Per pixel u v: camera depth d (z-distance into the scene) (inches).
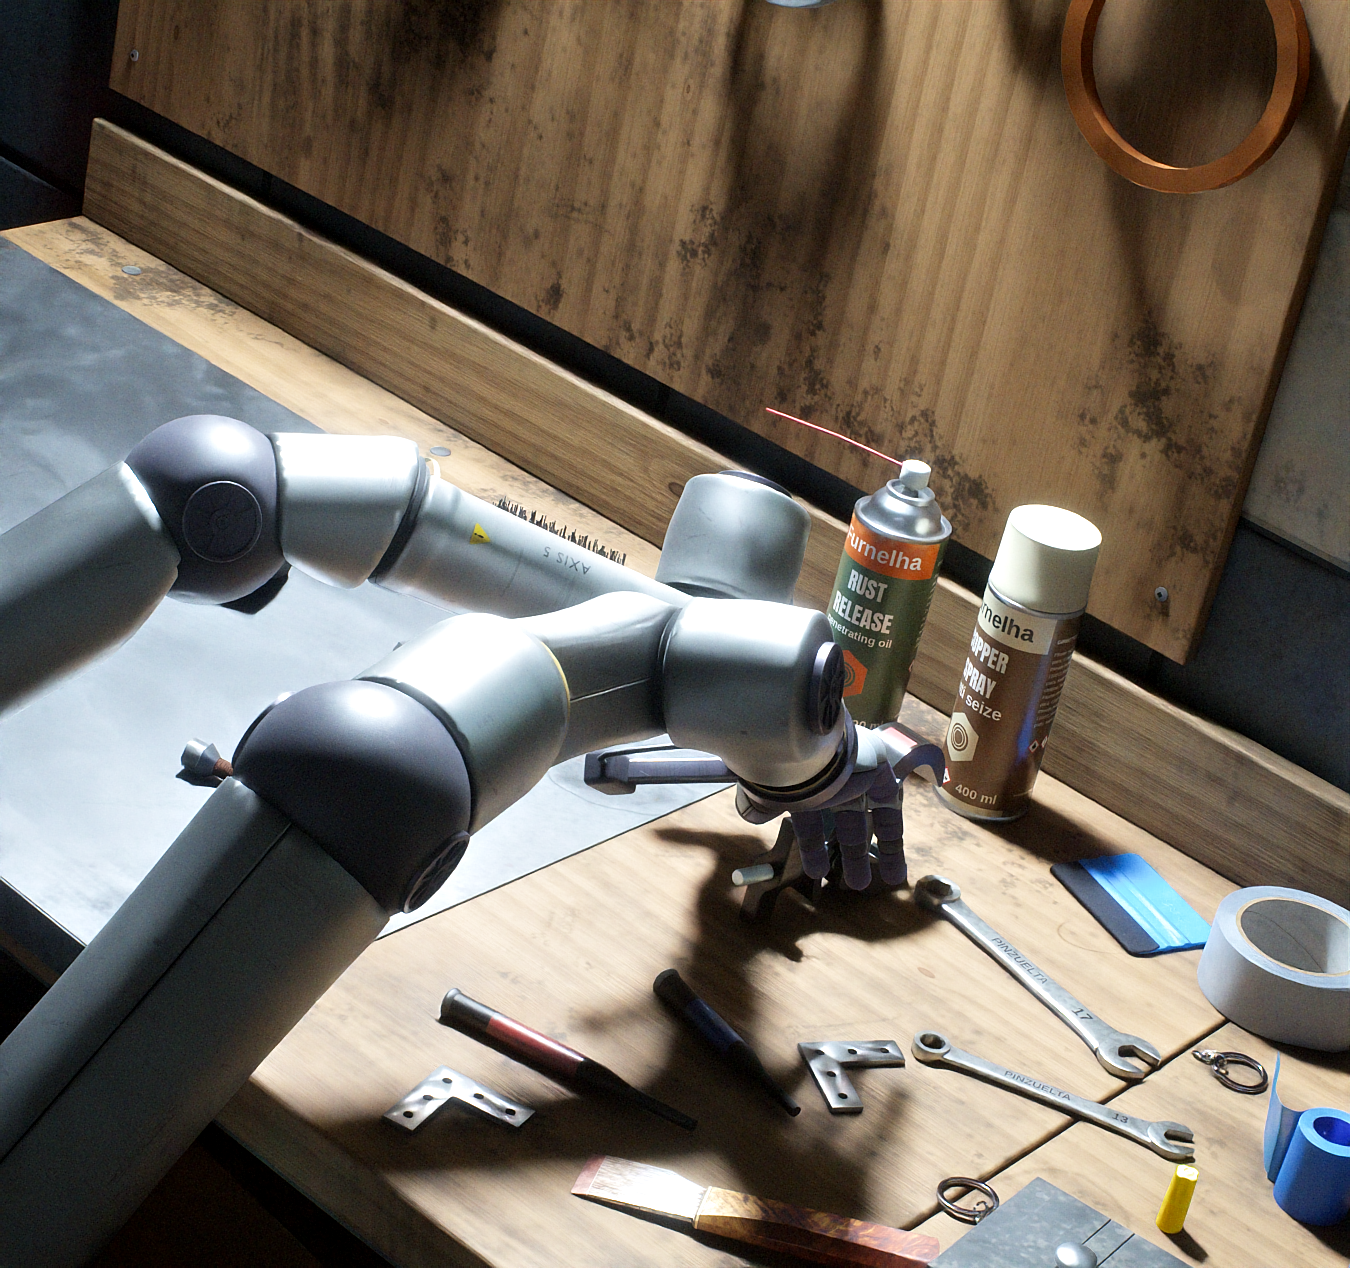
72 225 100.12
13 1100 43.79
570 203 86.63
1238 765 76.25
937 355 79.49
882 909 72.67
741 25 80.97
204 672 75.72
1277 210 71.77
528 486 89.35
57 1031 44.20
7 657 57.00
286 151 93.91
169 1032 44.17
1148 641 77.37
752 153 81.83
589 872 71.43
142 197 98.75
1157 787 78.06
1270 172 71.63
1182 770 77.41
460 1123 61.90
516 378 89.48
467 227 89.55
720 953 69.54
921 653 82.08
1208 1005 71.81
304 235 94.03
